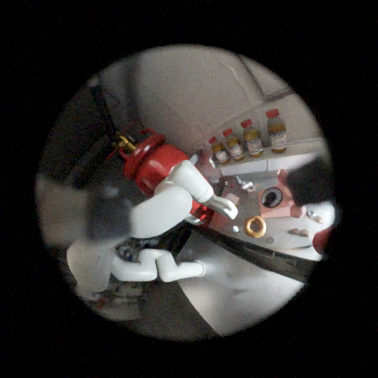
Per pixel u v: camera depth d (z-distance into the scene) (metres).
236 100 0.145
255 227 0.257
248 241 0.245
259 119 0.155
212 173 0.600
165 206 0.118
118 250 0.962
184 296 0.660
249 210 0.323
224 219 0.401
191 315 0.375
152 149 0.323
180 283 0.374
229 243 0.905
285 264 0.276
